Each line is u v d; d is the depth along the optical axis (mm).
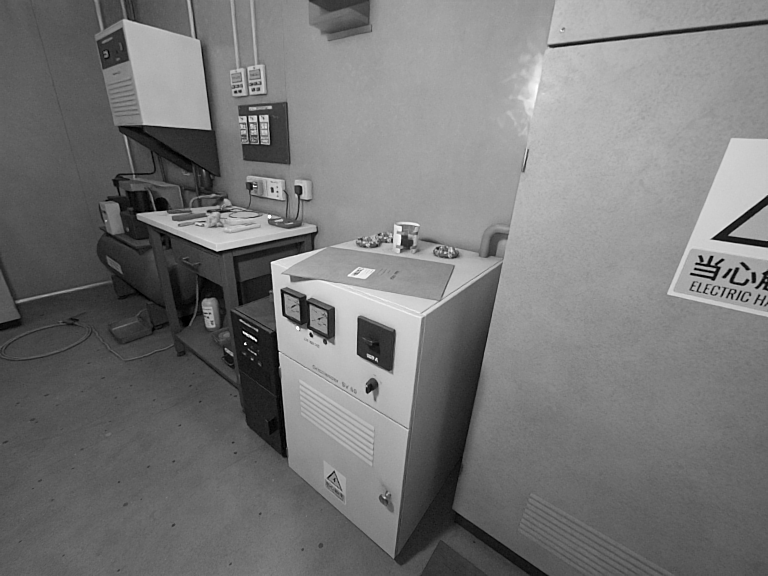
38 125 2308
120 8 2207
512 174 994
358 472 948
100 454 1319
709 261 535
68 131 2440
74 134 2471
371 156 1290
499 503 954
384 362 732
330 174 1449
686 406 610
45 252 2520
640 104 533
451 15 971
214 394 1677
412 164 1190
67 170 2495
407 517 948
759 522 588
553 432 789
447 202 1149
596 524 786
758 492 577
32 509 1105
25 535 1030
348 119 1307
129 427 1453
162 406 1581
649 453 671
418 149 1159
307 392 992
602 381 689
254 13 1454
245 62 1585
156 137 1689
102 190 2697
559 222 656
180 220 1516
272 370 1160
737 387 557
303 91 1410
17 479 1199
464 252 1104
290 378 1036
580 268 656
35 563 962
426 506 1093
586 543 817
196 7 1698
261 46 1488
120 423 1471
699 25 470
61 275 2633
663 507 683
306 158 1513
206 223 1501
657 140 533
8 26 2077
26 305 2451
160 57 1594
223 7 1571
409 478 863
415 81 1096
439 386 852
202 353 1734
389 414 790
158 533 1061
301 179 1573
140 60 1537
